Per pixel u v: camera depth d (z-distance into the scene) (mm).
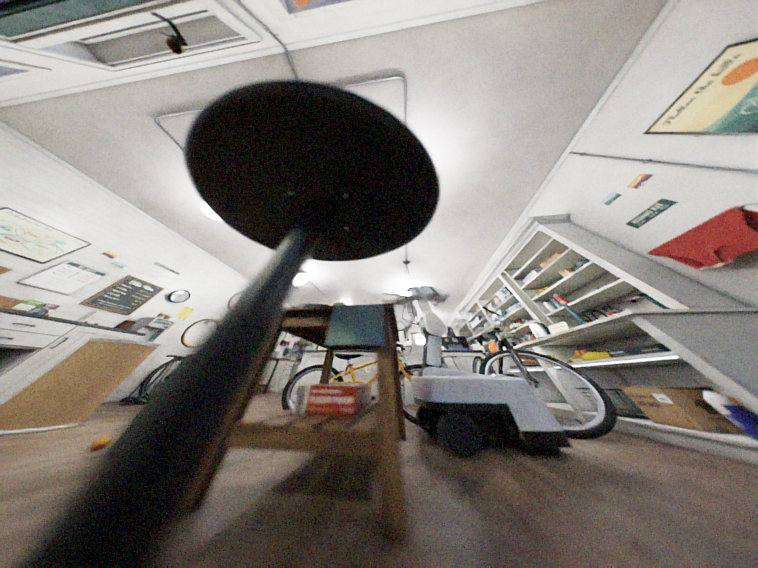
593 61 1376
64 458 709
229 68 1435
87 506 141
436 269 3965
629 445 975
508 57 1365
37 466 644
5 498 476
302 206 734
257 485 553
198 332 3252
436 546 359
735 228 973
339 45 1328
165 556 329
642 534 396
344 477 607
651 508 480
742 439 797
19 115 1715
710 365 832
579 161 1808
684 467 724
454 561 329
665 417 1045
